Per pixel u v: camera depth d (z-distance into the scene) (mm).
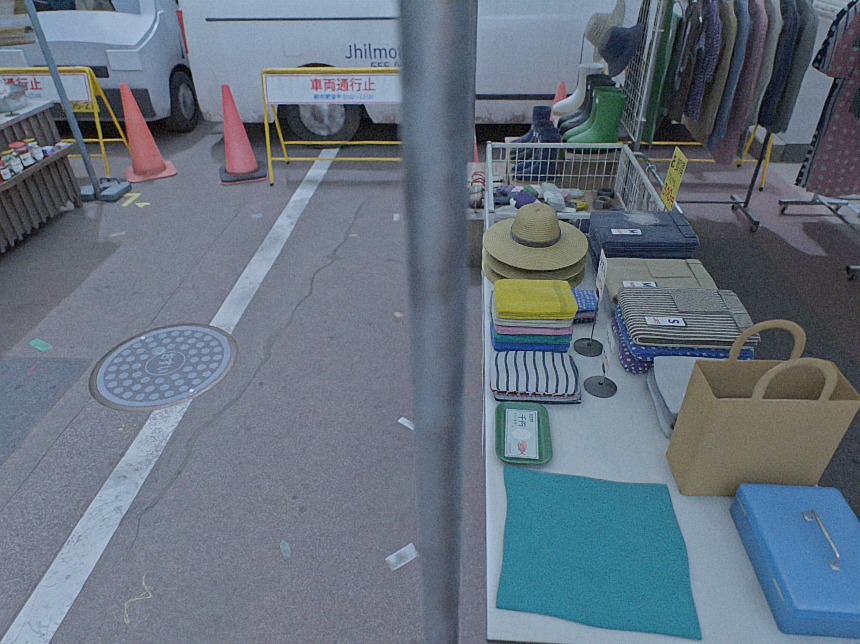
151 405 2569
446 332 473
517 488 1276
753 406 1106
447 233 422
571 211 2707
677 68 3436
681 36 3382
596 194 2969
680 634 1018
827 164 3591
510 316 1545
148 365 2797
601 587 1090
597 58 3246
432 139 382
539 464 1336
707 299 1612
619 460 1342
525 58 4686
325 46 4745
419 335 480
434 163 391
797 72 3191
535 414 1449
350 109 5042
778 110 3404
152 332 3016
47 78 4455
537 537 1178
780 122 3392
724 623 1037
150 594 1861
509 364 1556
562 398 1484
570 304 1549
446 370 496
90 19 5059
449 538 633
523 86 4811
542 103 4878
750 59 3219
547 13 4505
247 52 4814
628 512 1223
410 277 456
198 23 4745
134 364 2805
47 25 5054
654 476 1303
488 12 4530
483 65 4739
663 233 1953
